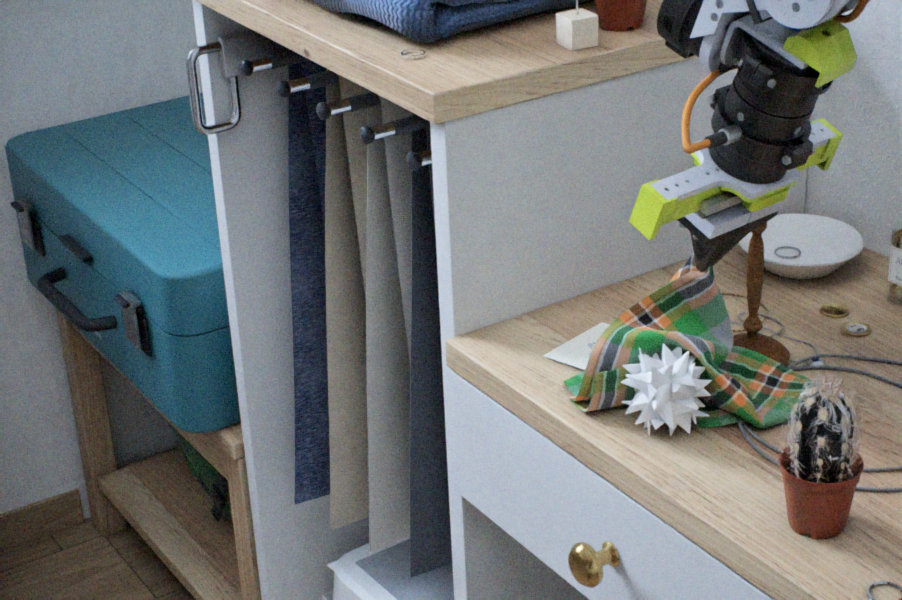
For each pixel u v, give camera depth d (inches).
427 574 72.97
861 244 56.18
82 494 97.63
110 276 75.67
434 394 62.09
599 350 48.04
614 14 53.75
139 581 92.62
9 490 94.77
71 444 95.97
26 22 85.32
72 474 96.75
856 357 50.91
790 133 43.02
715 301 47.58
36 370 92.95
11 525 95.32
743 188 43.81
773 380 49.15
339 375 67.09
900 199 56.39
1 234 88.79
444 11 53.46
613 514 47.43
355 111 61.65
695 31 42.61
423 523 64.35
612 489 47.09
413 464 63.01
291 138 65.33
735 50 43.26
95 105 89.14
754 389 48.95
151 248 72.28
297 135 65.40
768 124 42.71
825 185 59.33
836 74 41.79
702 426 47.61
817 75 41.71
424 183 58.27
